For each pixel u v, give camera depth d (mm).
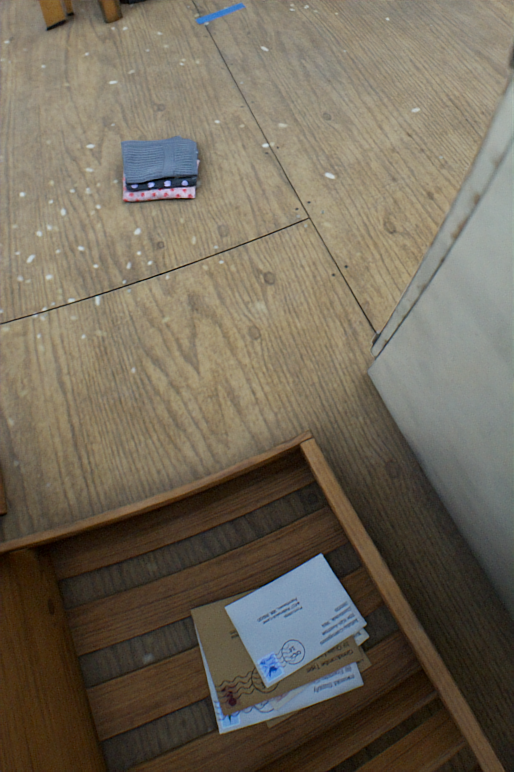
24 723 180
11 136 966
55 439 504
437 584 363
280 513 448
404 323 403
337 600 349
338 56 1165
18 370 578
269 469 490
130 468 486
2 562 296
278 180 881
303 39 1221
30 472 461
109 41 1237
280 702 262
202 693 269
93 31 1277
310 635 317
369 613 340
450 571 374
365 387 583
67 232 784
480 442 307
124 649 302
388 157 918
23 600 283
